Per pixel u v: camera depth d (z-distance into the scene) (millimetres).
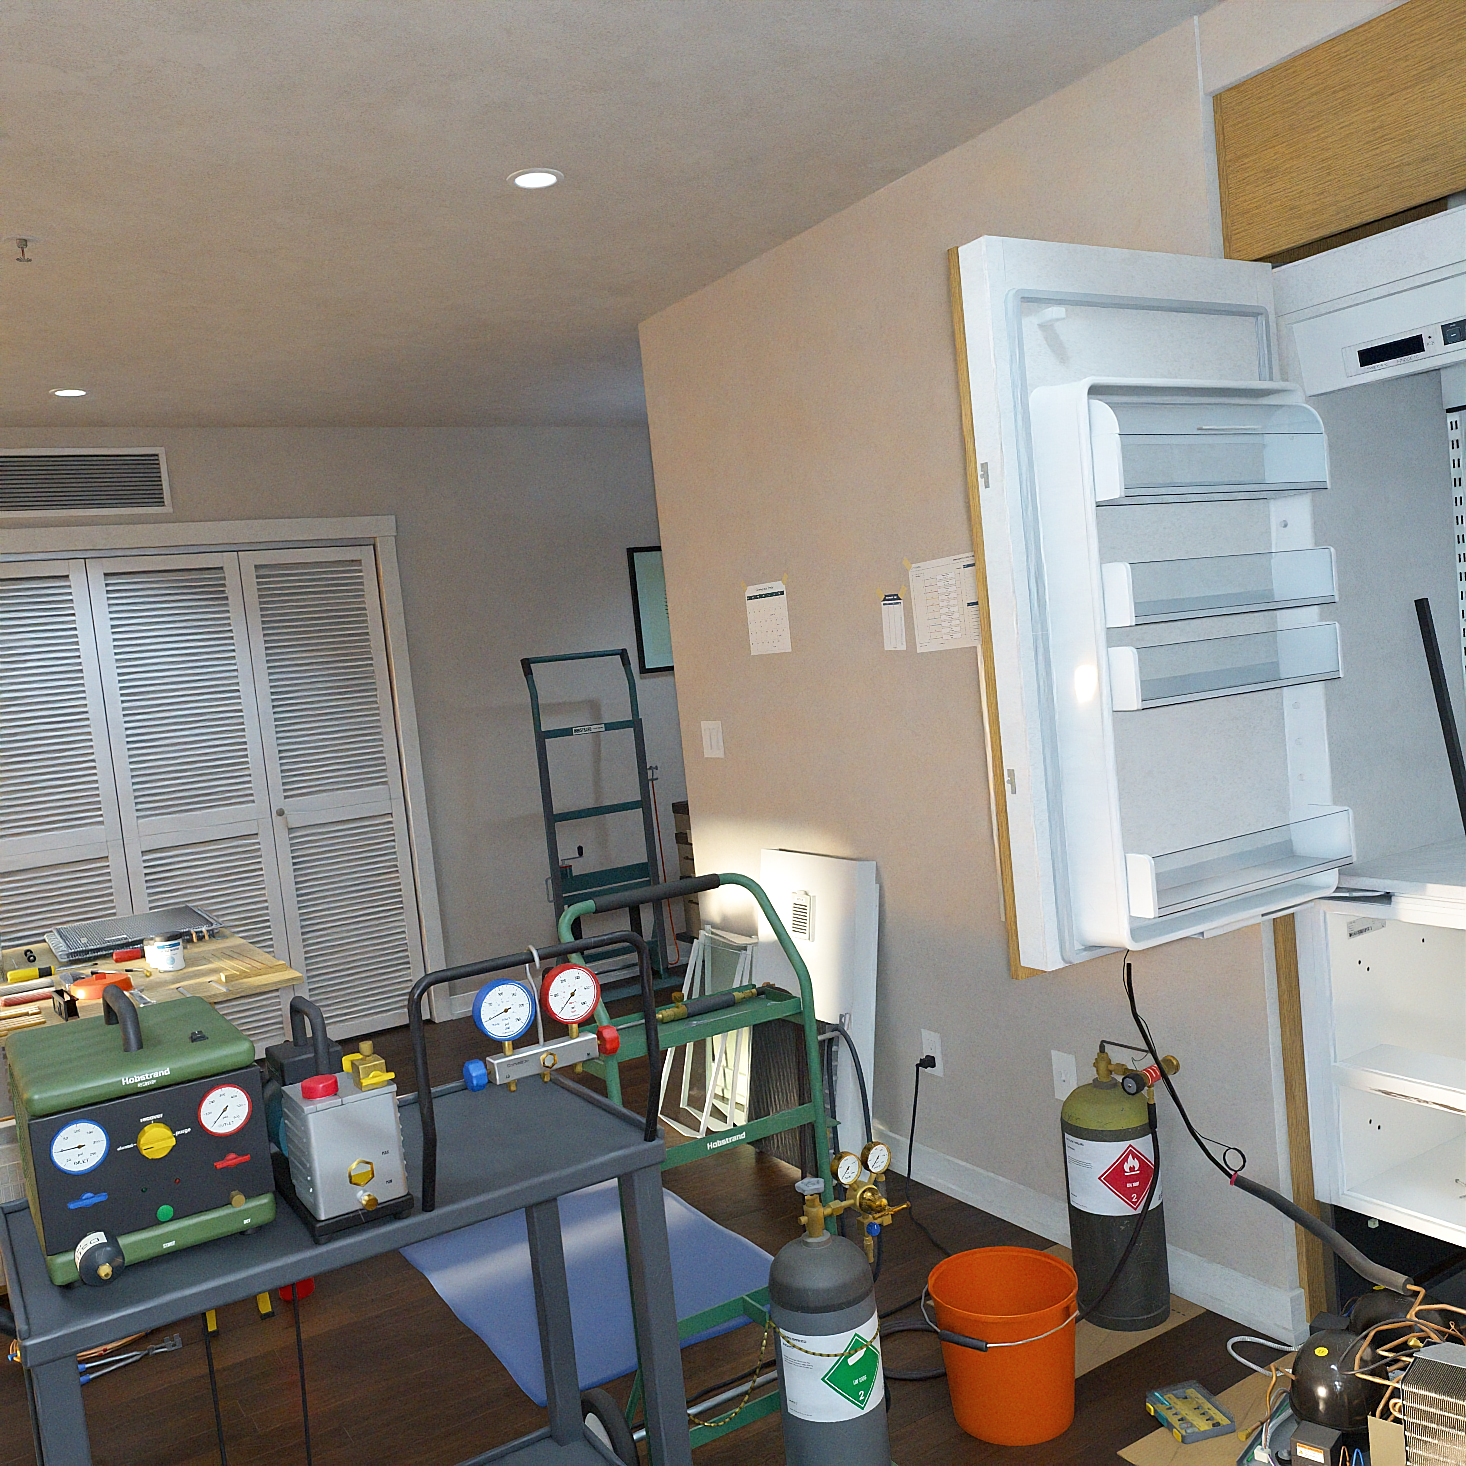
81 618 5029
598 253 3518
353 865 5593
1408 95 2174
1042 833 2112
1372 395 2611
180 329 3831
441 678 5732
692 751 4348
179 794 5218
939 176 3062
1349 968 2588
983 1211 3346
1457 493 2734
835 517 3550
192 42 2174
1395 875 2462
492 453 5842
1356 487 2587
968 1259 2593
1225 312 2313
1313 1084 2604
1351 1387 2181
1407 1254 2757
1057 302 2110
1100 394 2114
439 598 5724
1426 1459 2042
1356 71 2242
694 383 4057
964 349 2104
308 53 2252
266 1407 2769
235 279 3425
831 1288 2188
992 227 2943
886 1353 2733
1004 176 2894
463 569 5779
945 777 3307
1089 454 2011
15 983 3358
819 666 3696
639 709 6232
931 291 3132
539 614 5965
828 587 3615
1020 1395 2367
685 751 4386
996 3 2326
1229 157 2463
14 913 4926
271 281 3472
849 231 3355
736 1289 3067
